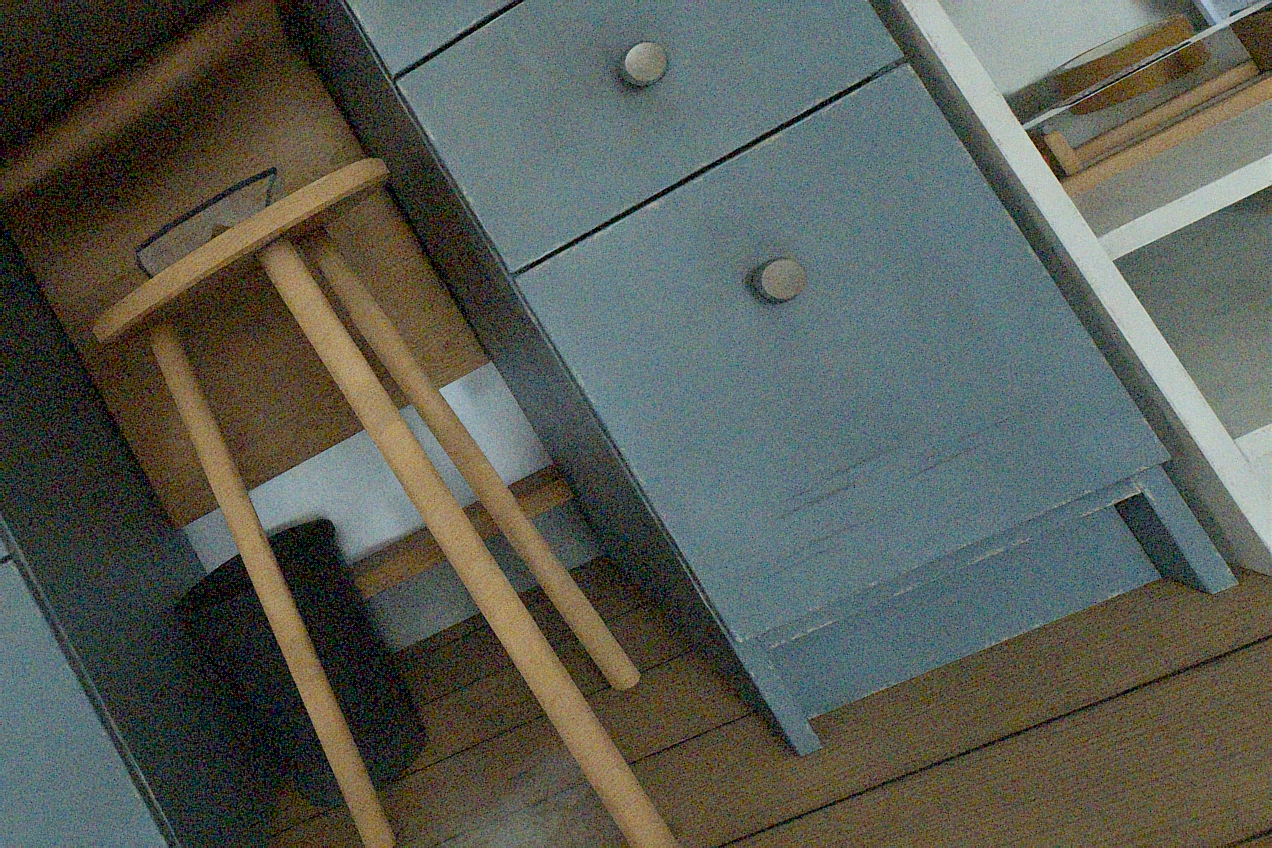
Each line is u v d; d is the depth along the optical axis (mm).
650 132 724
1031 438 680
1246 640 630
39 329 1268
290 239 866
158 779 885
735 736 803
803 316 707
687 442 729
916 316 691
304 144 1259
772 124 705
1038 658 708
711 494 727
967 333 685
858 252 697
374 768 1024
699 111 715
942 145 683
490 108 748
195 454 1313
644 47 697
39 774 862
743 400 719
